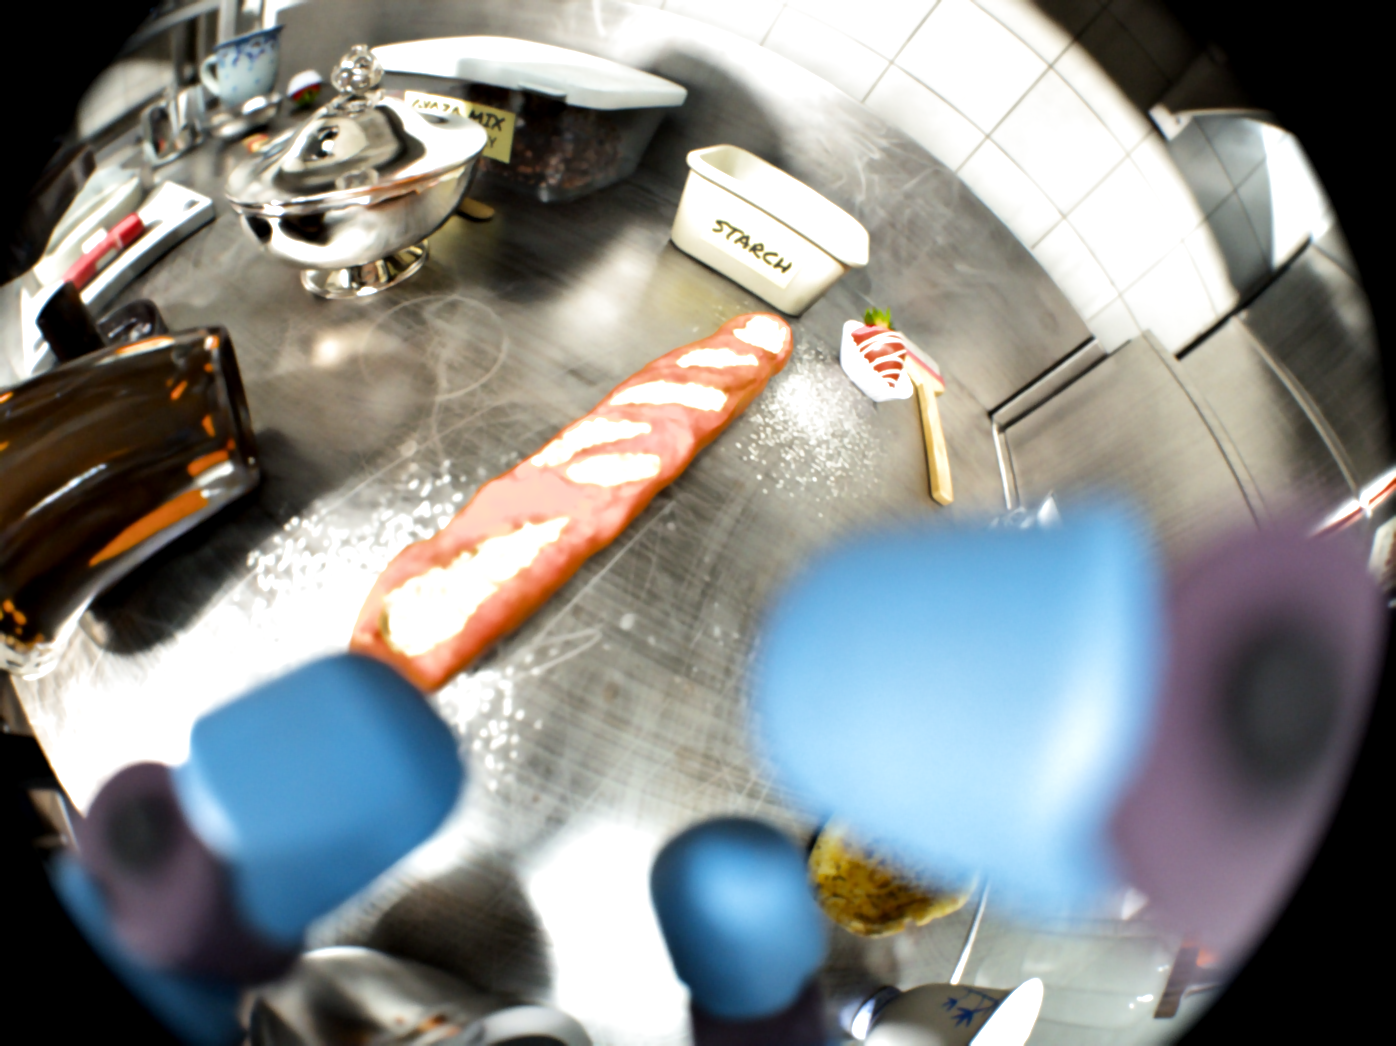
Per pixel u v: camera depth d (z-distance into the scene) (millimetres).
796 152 255
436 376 143
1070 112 124
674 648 137
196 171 115
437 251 170
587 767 111
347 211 90
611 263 213
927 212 249
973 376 344
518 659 117
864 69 188
